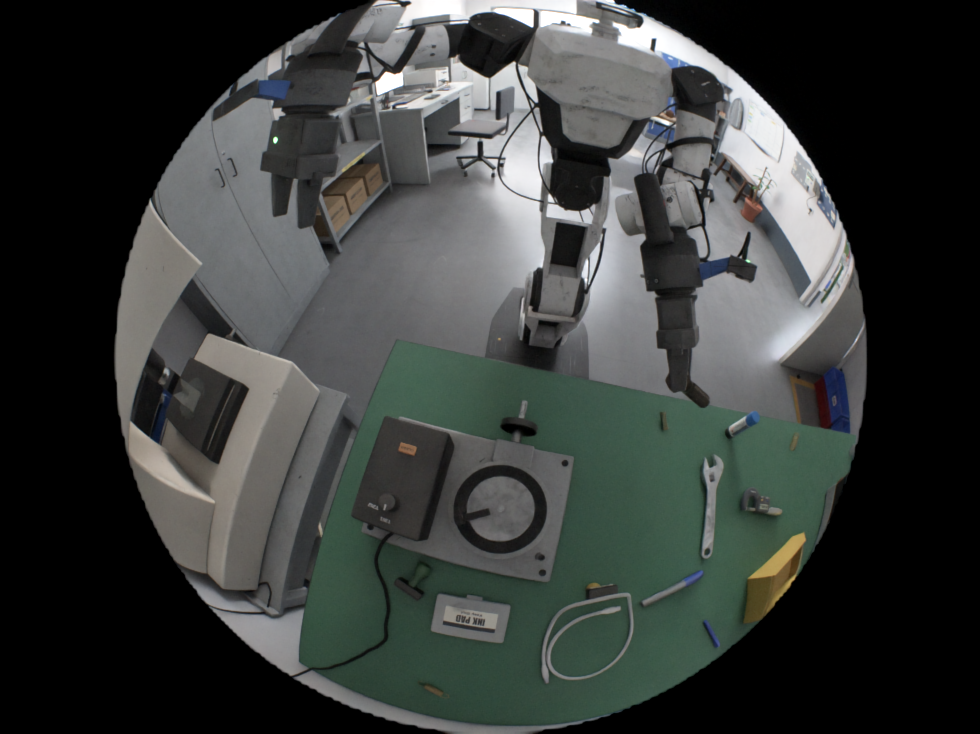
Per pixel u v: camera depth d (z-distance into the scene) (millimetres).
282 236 1318
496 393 569
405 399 560
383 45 300
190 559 273
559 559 417
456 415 546
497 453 462
